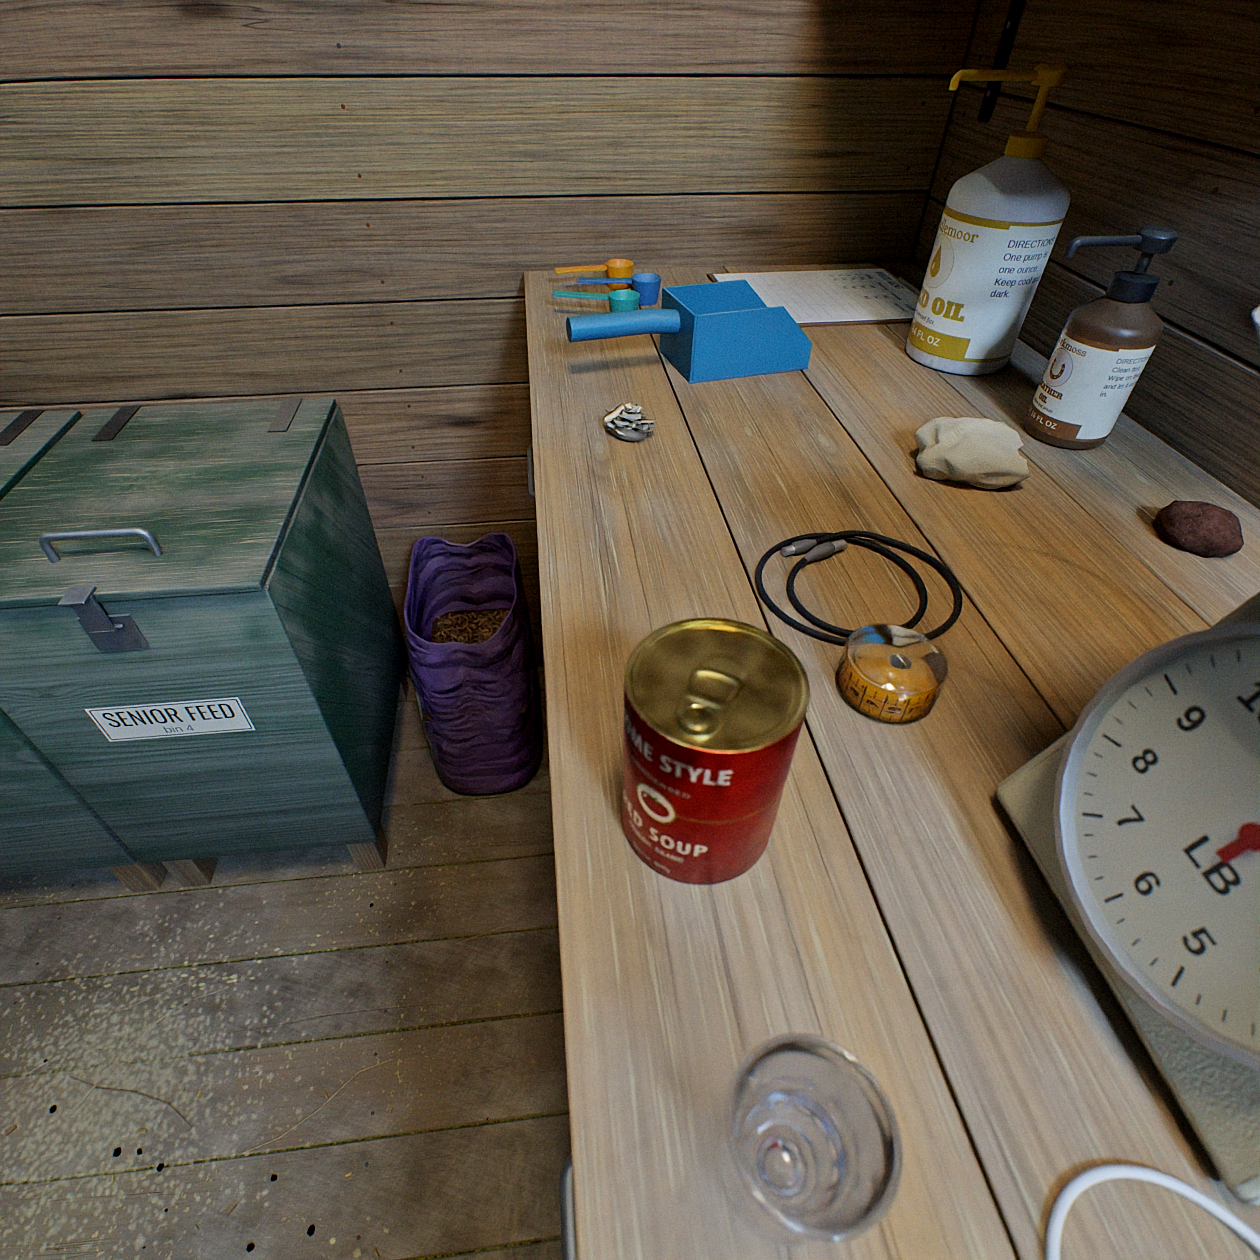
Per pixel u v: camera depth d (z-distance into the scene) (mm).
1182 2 651
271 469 1005
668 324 777
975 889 355
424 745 1537
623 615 505
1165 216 692
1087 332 628
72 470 999
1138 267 606
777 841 374
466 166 998
